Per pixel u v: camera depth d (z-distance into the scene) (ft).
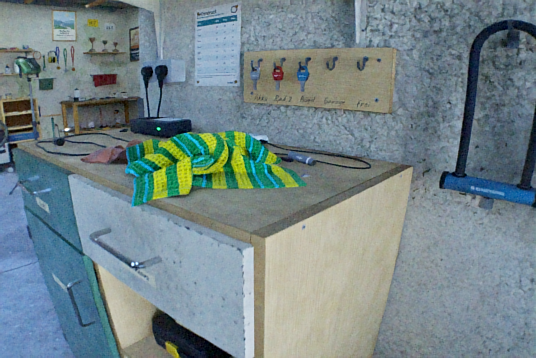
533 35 1.354
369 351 2.448
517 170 1.677
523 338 1.814
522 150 1.629
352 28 2.042
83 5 14.149
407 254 2.209
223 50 2.716
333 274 1.520
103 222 1.687
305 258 1.289
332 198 1.437
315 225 1.284
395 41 1.902
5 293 4.807
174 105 3.298
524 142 1.614
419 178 2.042
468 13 1.610
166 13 3.054
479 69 1.668
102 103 16.517
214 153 1.777
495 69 1.614
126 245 1.580
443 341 2.163
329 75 2.167
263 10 2.398
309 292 1.387
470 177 1.731
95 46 15.585
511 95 1.591
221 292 1.193
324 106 2.250
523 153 1.631
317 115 2.372
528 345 1.798
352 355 2.131
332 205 1.356
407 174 1.984
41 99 14.339
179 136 1.762
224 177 1.674
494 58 1.602
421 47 1.821
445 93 1.815
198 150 1.674
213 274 1.193
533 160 1.499
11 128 12.894
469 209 1.888
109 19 15.673
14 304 4.567
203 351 2.133
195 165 1.586
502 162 1.712
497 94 1.642
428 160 1.977
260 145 1.924
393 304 2.361
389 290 2.356
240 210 1.292
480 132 1.750
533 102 1.539
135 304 2.398
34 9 12.890
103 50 15.600
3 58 12.570
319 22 2.172
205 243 1.172
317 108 2.359
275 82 2.438
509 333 1.861
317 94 2.258
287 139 2.582
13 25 12.463
